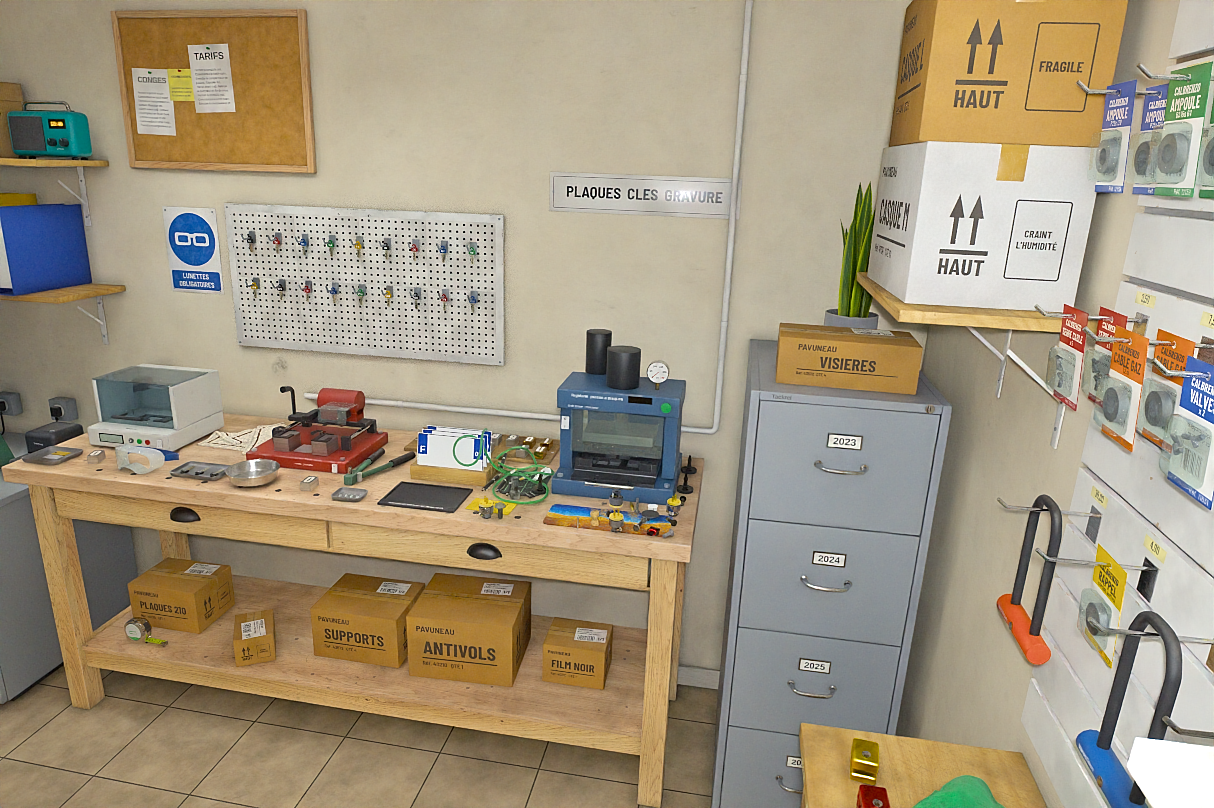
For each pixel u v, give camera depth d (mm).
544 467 2458
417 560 2218
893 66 2185
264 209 2620
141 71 2561
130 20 2520
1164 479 990
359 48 2431
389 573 2962
